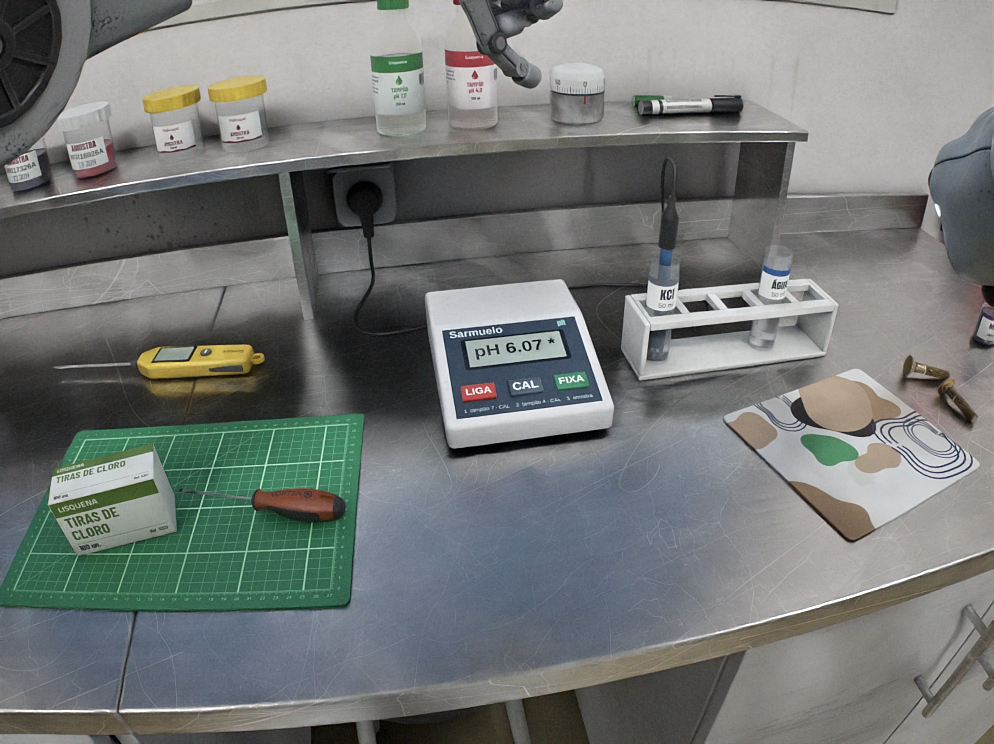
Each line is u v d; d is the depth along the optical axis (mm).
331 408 662
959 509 524
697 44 825
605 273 885
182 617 458
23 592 460
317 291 859
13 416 650
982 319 728
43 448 608
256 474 581
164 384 697
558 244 936
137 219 818
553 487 570
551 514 545
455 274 888
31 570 479
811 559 495
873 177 980
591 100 736
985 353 722
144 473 493
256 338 770
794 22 824
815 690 575
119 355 746
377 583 490
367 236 820
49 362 737
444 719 694
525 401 609
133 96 732
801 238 980
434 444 617
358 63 770
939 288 856
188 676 417
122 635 440
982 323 729
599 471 585
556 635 452
